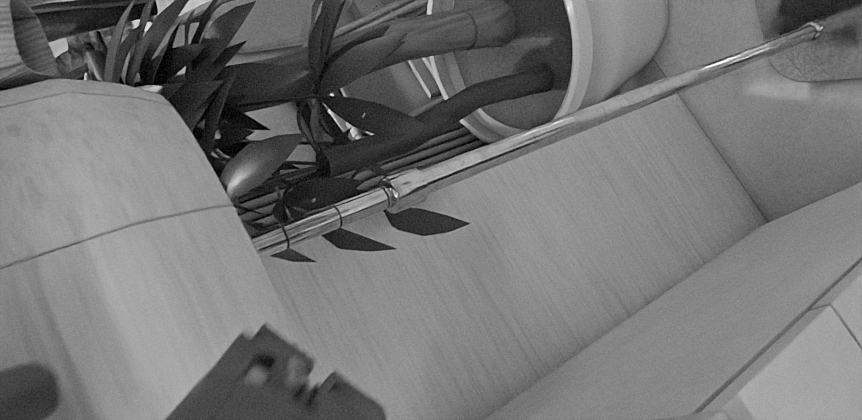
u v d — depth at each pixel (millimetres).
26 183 331
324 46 882
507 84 1016
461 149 1268
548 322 872
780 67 1041
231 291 351
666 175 1109
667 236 1042
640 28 1084
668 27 1197
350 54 811
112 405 300
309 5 1637
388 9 1476
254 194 1060
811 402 393
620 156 1082
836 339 429
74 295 311
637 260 991
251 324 350
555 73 1064
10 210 321
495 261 881
